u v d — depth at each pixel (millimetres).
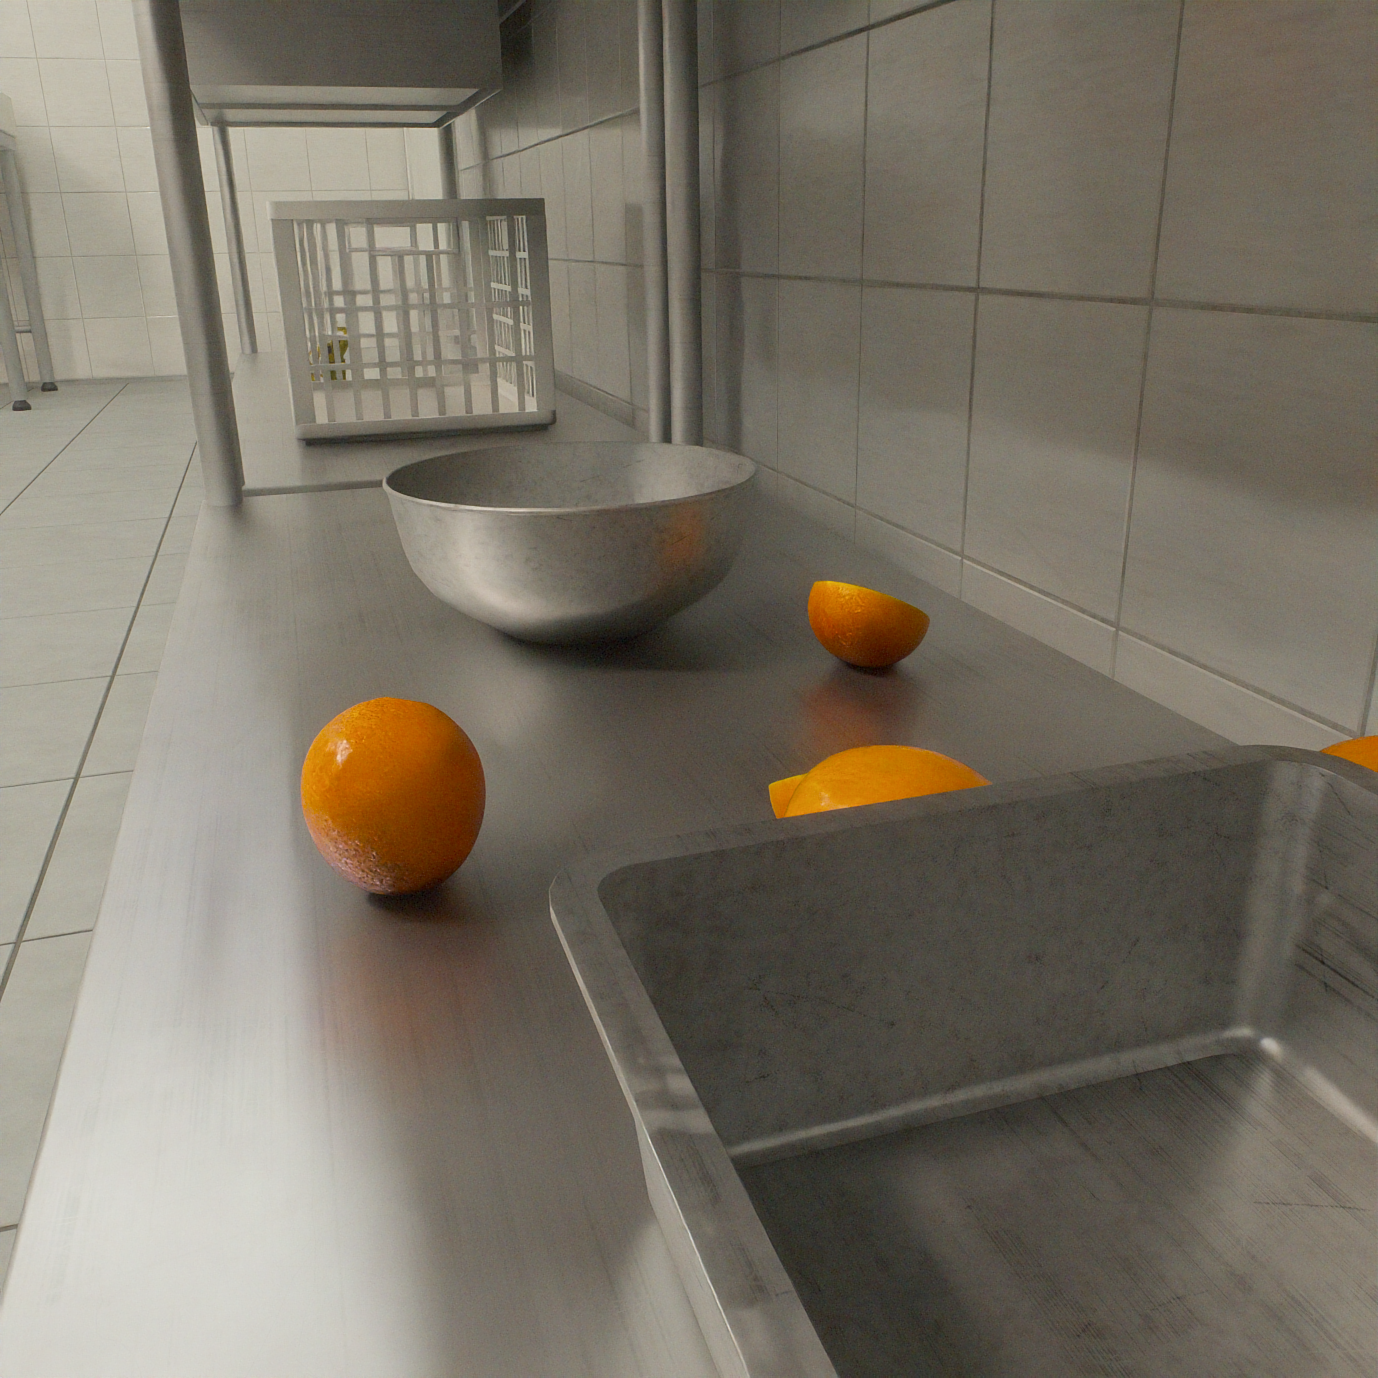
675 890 353
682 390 1437
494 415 1753
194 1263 344
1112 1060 414
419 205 1637
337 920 516
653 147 1437
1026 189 842
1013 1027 400
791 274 1243
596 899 329
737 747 681
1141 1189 363
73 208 4152
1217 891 413
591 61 1868
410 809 497
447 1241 350
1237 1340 313
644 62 1410
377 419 1710
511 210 1673
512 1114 400
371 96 2416
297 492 1432
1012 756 663
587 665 814
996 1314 322
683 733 701
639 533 768
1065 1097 402
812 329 1209
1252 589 684
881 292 1062
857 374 1126
